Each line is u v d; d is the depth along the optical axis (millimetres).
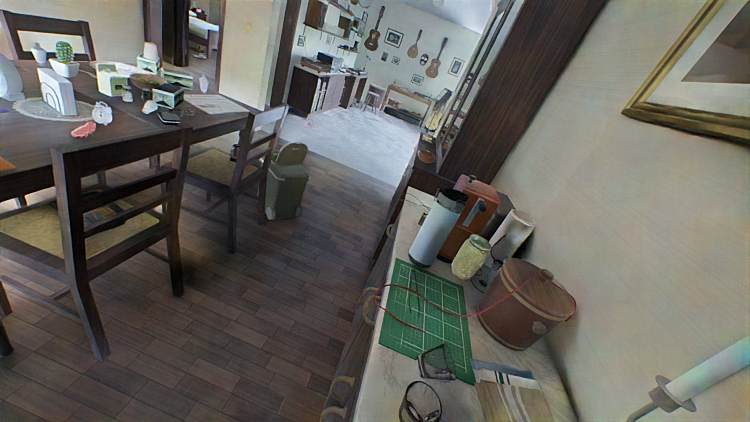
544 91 1405
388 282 744
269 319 1474
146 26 3193
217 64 3205
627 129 819
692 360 468
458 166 1655
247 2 2875
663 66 755
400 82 7526
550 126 1280
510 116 1485
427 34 6933
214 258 1681
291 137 3744
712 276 488
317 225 2305
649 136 735
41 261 893
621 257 670
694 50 695
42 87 1072
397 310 669
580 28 1273
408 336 617
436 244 797
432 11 6396
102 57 2941
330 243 2168
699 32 698
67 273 884
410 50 7045
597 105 1005
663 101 722
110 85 1306
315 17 4066
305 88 4499
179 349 1217
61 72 1322
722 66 612
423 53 7125
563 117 1201
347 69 6146
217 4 7672
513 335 665
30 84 1175
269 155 1803
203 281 1529
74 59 1678
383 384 512
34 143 887
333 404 875
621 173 774
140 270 1459
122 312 1263
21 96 1049
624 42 1005
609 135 882
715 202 529
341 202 2752
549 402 601
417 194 1316
